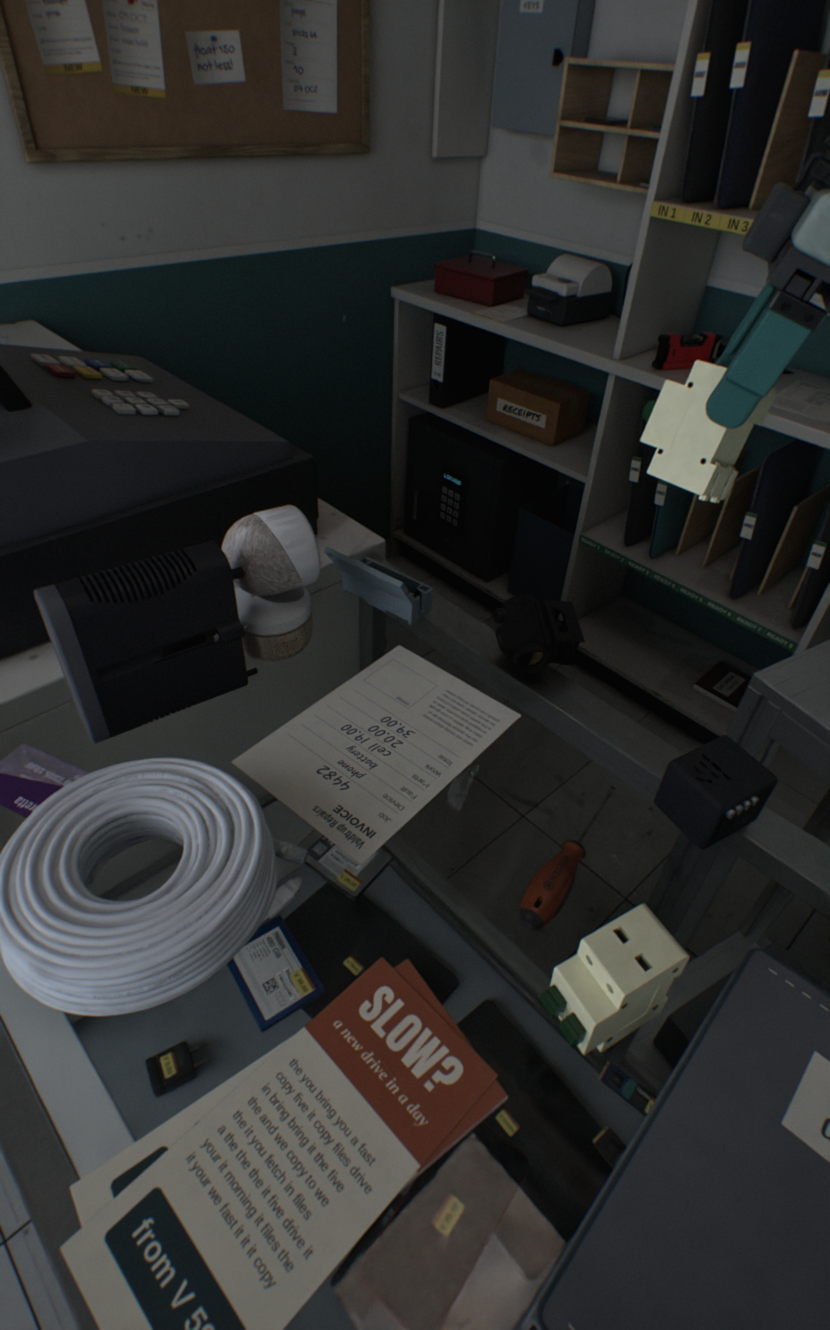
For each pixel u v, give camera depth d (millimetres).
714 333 1582
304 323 1892
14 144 1299
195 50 1408
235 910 436
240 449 744
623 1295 322
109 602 526
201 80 1441
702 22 1268
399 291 2005
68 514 652
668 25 1556
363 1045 422
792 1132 376
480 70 1854
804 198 415
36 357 804
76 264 1461
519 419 2000
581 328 1806
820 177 407
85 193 1412
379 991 446
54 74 1279
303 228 1760
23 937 412
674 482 516
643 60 1620
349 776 586
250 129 1551
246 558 614
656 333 1677
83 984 404
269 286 1773
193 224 1579
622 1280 326
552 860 513
